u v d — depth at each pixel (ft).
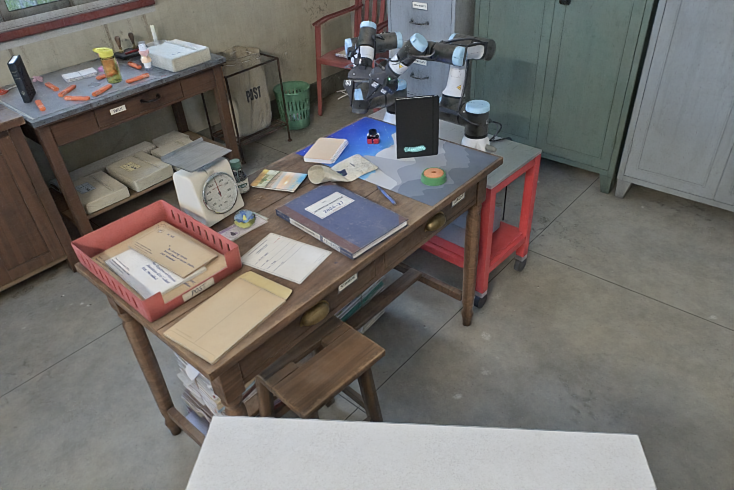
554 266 8.529
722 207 8.848
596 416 6.362
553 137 10.211
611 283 8.144
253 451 3.432
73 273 9.113
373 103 7.708
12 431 6.685
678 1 7.935
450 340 7.427
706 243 8.761
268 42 12.667
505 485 3.162
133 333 5.496
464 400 6.640
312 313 4.717
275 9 12.496
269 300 4.467
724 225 9.108
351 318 7.062
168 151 10.531
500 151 7.369
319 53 12.801
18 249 8.358
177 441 6.425
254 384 6.269
